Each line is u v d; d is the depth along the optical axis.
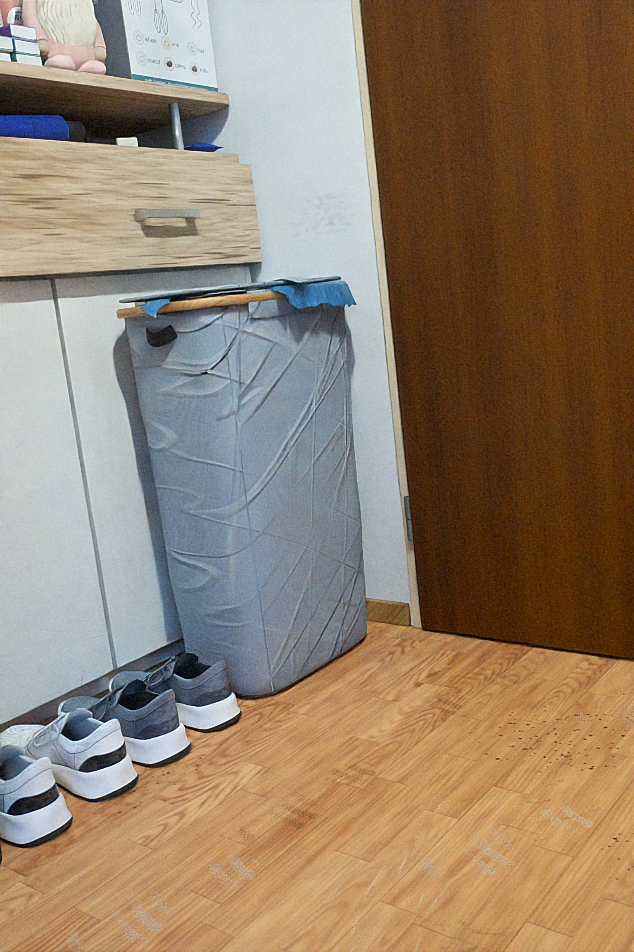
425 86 1.662
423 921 1.041
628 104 1.458
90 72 1.685
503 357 1.680
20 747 1.358
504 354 1.678
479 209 1.648
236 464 1.585
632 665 1.644
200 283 1.900
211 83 1.943
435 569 1.870
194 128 2.045
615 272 1.525
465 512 1.798
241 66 1.932
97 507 1.707
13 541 1.570
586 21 1.470
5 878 1.217
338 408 1.778
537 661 1.708
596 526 1.640
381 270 1.818
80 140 1.704
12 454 1.565
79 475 1.674
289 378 1.660
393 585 1.976
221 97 1.922
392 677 1.712
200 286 1.901
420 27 1.644
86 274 1.698
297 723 1.569
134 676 1.709
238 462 1.586
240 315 1.558
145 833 1.286
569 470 1.648
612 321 1.546
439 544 1.851
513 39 1.547
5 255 1.501
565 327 1.597
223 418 1.567
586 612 1.686
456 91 1.628
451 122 1.646
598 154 1.502
